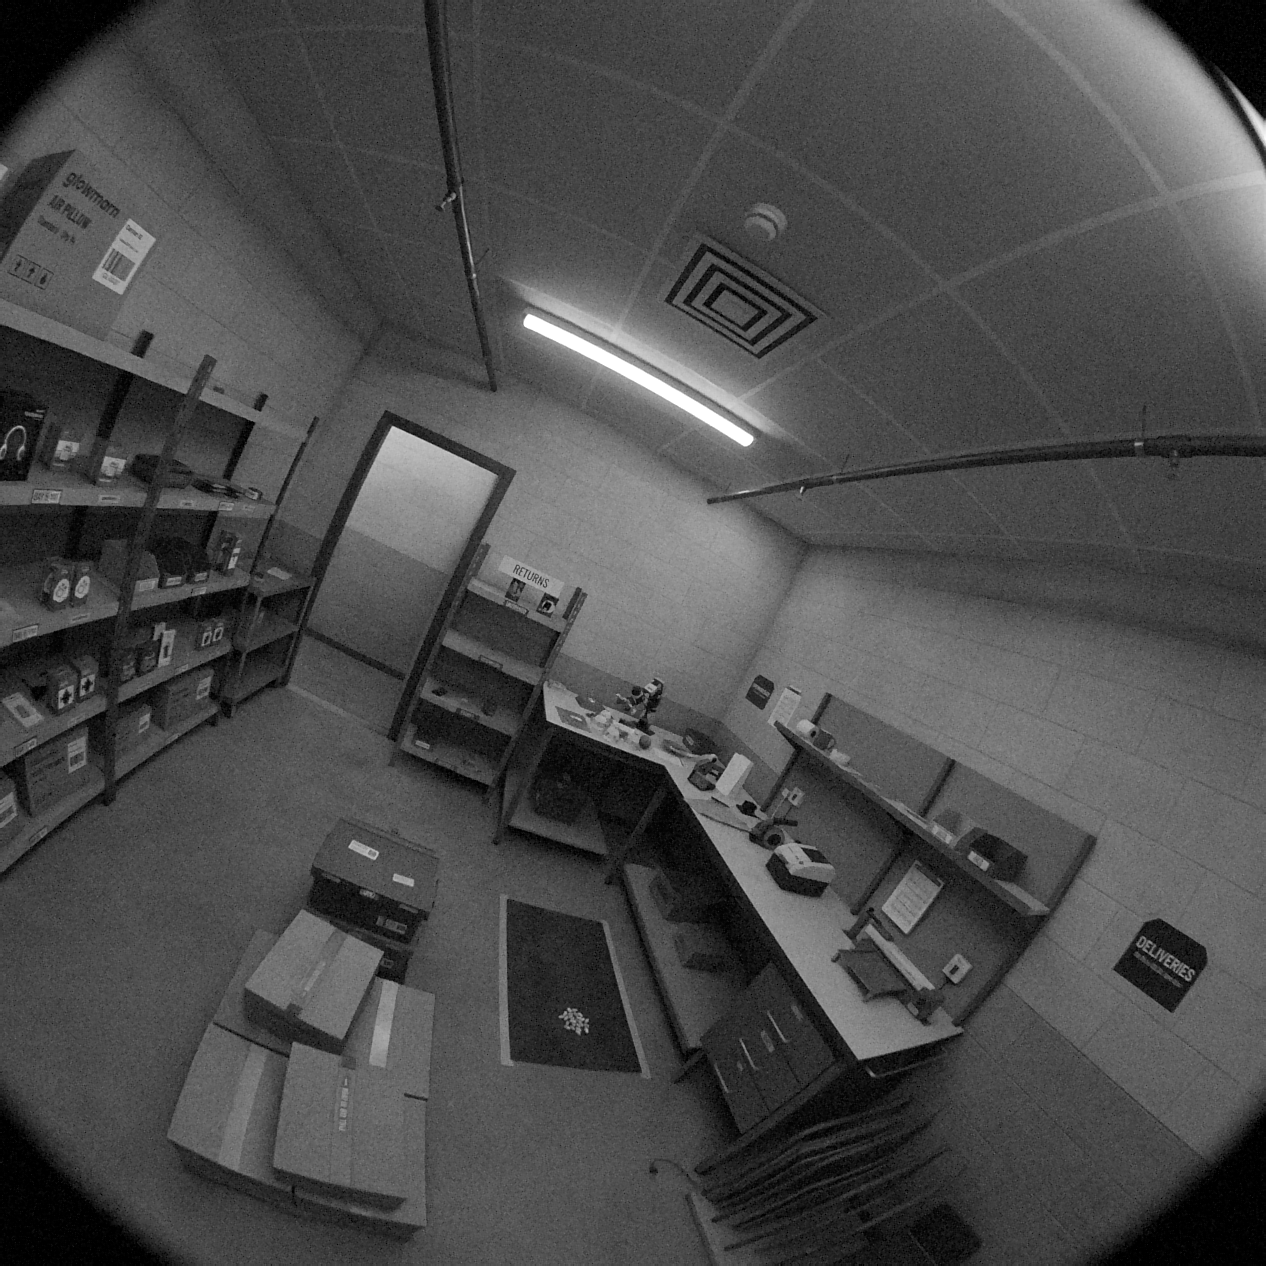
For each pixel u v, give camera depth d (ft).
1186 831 2.280
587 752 11.496
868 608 8.819
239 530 7.451
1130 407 2.190
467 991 4.927
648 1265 1.575
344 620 13.293
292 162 3.095
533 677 9.716
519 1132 3.084
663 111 2.044
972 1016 3.369
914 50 0.872
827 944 4.705
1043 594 5.232
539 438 10.028
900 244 2.401
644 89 1.870
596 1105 3.827
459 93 2.109
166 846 3.922
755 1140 2.960
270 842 5.388
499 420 9.768
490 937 6.171
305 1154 1.127
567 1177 2.642
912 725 6.658
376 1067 2.135
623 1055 4.815
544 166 2.973
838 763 7.037
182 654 5.366
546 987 5.627
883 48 0.955
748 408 6.415
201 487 4.799
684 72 1.636
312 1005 2.342
